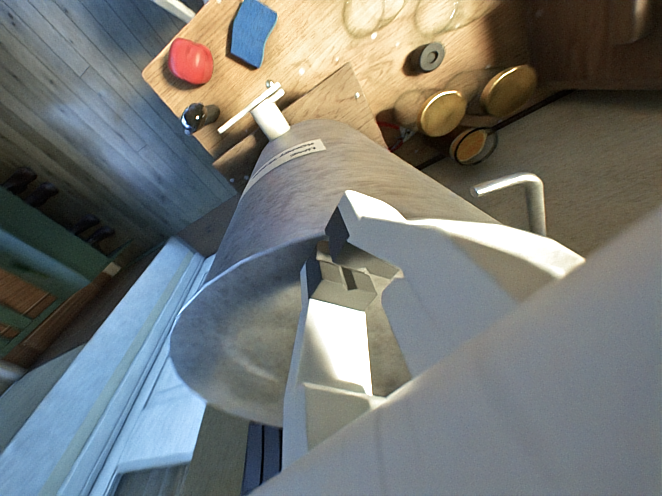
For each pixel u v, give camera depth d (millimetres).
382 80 448
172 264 1590
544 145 389
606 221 262
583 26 329
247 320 95
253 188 182
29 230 1236
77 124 1277
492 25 399
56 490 749
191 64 372
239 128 502
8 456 707
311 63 434
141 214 1612
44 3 996
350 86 318
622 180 283
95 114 1246
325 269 57
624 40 285
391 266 51
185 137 1309
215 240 1731
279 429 281
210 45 421
